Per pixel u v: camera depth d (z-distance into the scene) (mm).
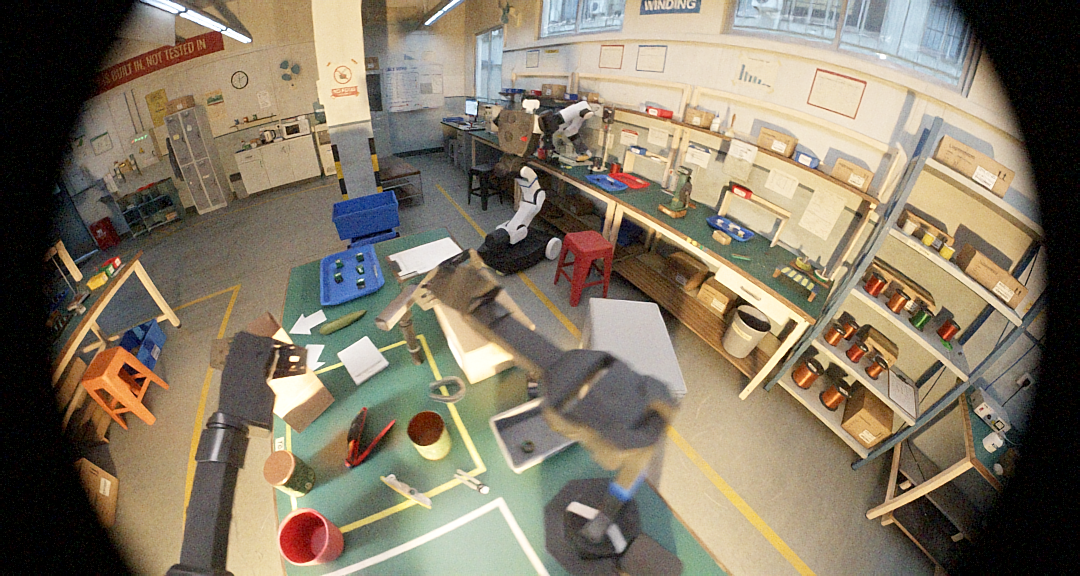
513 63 3642
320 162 4469
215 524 124
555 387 279
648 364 1257
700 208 2042
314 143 4064
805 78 1185
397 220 2118
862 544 786
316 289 983
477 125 4492
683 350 1896
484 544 453
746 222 1882
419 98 4941
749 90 1511
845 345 1274
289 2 2641
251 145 3341
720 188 1974
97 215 1980
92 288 716
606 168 2606
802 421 1433
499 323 361
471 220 3193
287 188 4048
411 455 578
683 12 1603
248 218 3099
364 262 1144
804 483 1121
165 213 2934
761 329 1659
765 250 1599
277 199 3644
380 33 3793
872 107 938
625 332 1408
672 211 1795
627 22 2026
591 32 2477
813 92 1182
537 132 1938
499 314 368
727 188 1926
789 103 1333
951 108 580
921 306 835
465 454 599
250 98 3154
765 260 1486
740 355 1681
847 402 1351
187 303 1711
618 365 301
